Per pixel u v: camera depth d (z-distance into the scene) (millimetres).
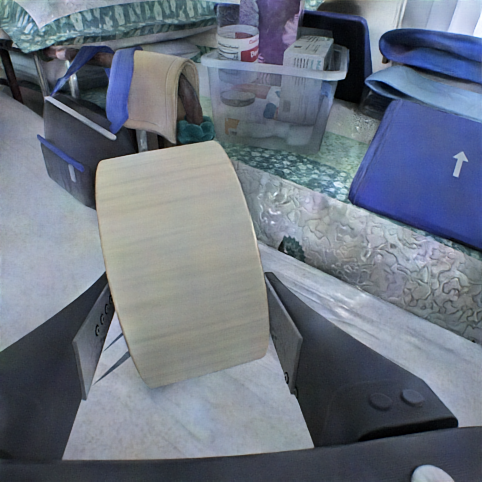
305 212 514
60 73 772
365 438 58
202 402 294
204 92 890
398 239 454
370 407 62
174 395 297
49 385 65
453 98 676
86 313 94
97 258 429
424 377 318
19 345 74
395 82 686
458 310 421
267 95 604
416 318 384
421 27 1039
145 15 763
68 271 409
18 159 547
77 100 462
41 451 58
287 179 543
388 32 790
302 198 519
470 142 488
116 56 474
